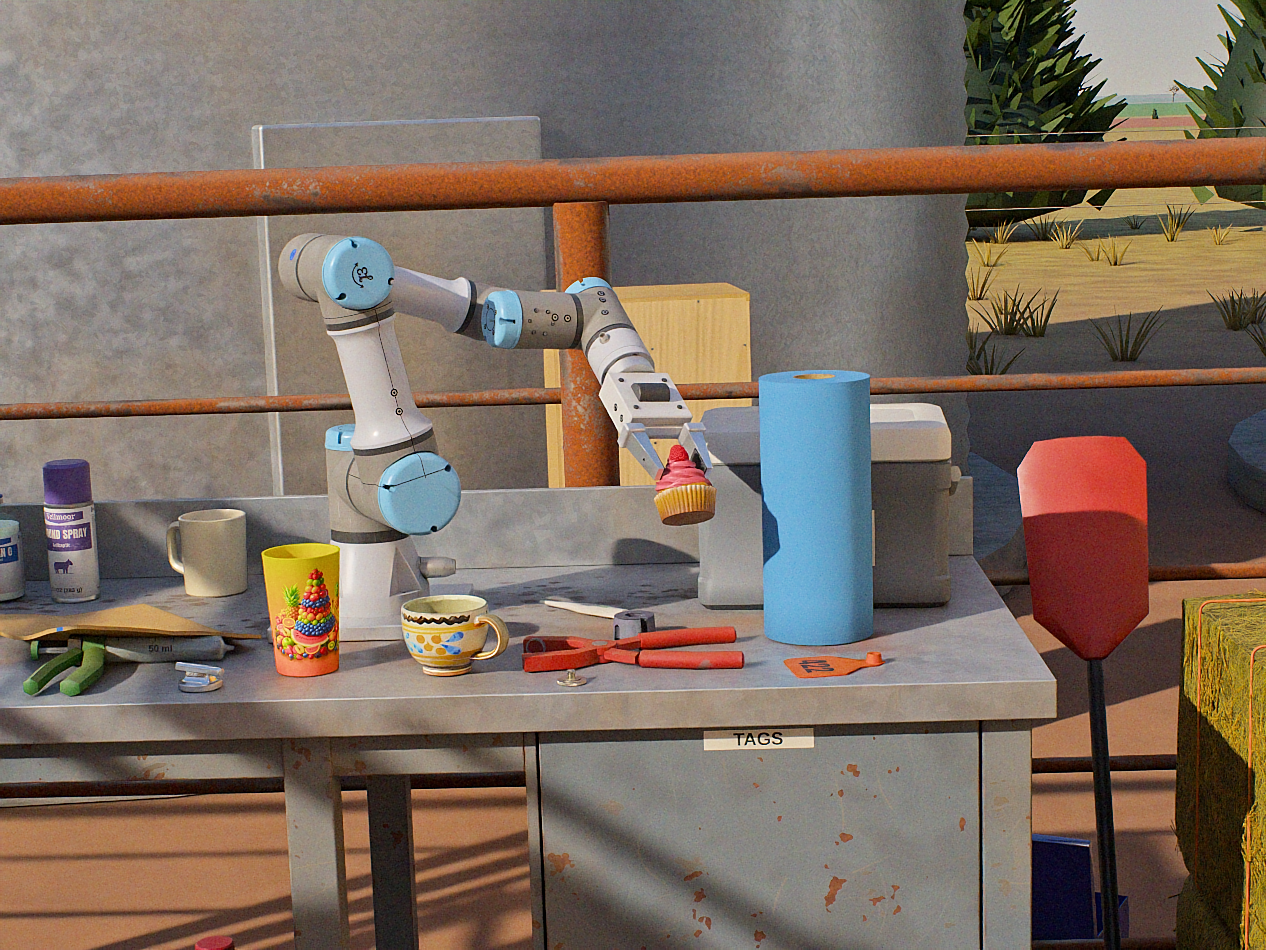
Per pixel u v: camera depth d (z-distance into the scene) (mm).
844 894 2182
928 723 2150
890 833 2170
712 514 2221
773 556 2286
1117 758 2886
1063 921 3492
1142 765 2881
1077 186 2704
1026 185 2702
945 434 2399
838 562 2262
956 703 2120
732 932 2191
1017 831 2167
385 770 2175
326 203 2718
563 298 2355
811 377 2307
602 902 2188
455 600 2253
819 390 2229
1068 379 2798
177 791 2917
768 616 2310
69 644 2277
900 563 2426
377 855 2735
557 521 2717
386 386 2270
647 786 2167
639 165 2705
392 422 2277
